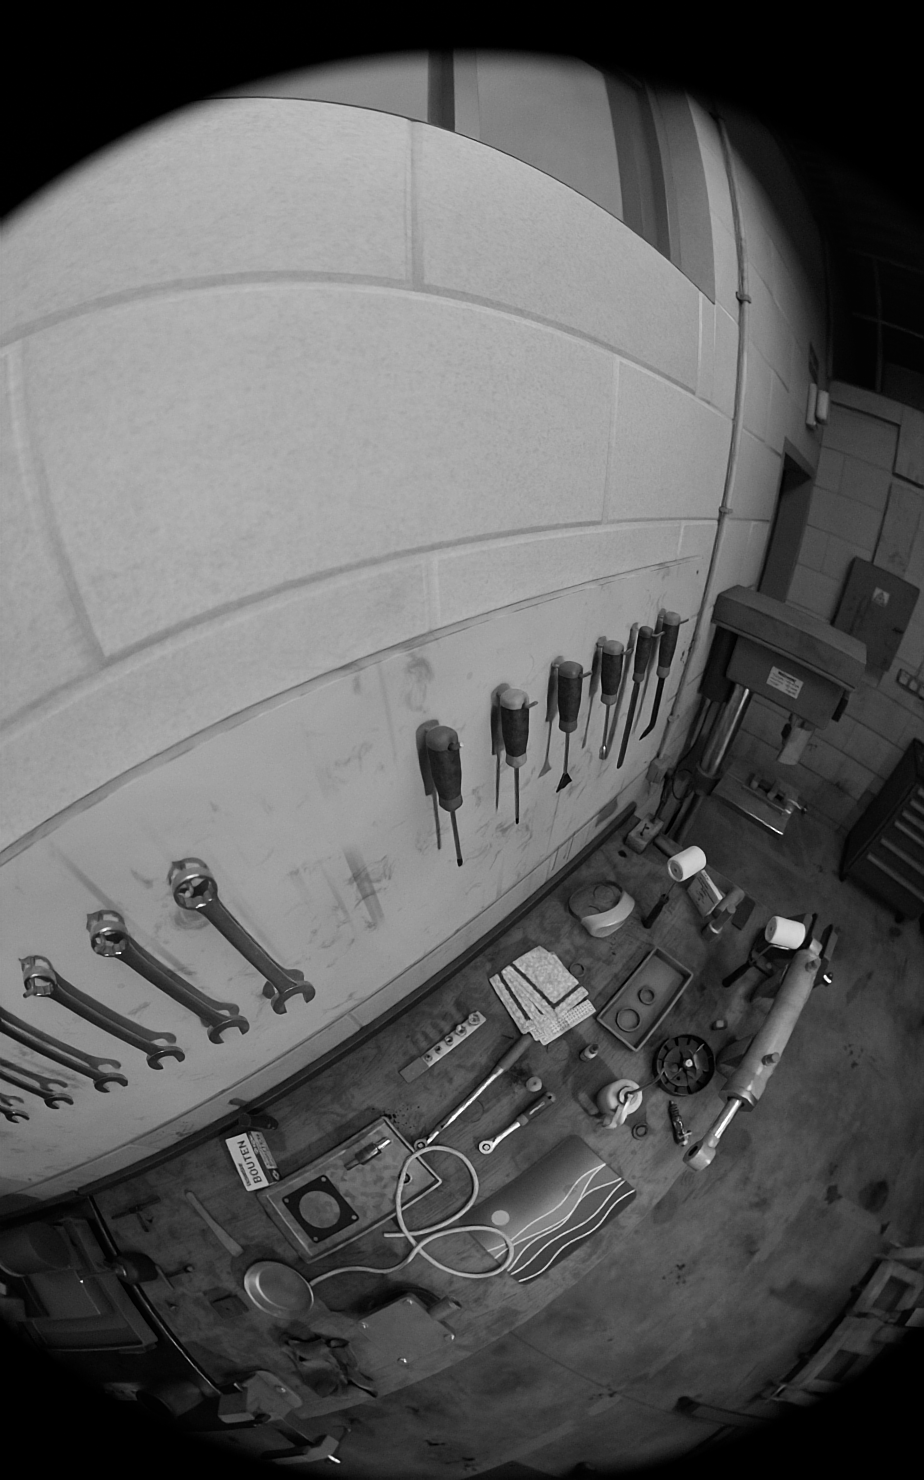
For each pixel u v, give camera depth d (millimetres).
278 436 217
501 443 336
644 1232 875
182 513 206
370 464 274
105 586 193
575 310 271
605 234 203
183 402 160
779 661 940
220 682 291
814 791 2343
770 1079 1264
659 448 493
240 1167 535
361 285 169
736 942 963
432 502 331
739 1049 659
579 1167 601
